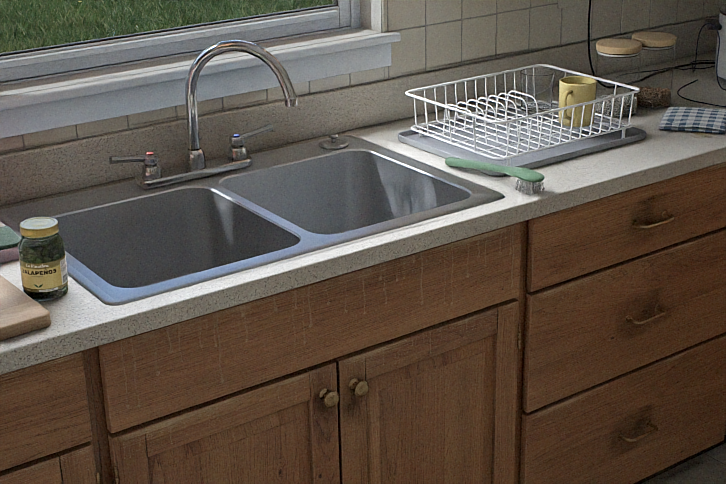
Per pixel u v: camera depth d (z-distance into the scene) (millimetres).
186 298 1922
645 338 2703
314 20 2769
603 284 2562
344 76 2749
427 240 2184
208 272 2012
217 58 2565
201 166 2472
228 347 2035
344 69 2737
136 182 2433
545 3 3045
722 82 3131
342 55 2722
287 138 2692
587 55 3168
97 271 2362
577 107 2643
